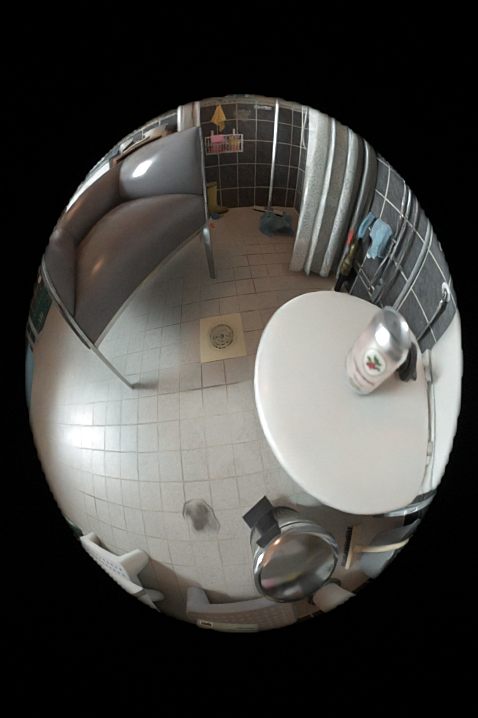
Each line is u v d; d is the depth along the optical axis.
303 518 0.378
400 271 0.509
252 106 0.553
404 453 0.204
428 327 0.386
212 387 0.729
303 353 0.282
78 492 0.483
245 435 0.653
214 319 0.864
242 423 0.671
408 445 0.208
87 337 0.419
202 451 0.628
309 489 0.211
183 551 0.467
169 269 1.032
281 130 0.780
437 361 0.248
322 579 0.226
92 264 0.383
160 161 0.433
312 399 0.252
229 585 0.411
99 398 0.694
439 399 0.219
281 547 0.278
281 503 0.551
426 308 0.398
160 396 0.710
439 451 0.167
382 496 0.185
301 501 0.550
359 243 0.740
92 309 0.401
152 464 0.598
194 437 0.648
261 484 0.582
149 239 0.499
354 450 0.219
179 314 0.880
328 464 0.216
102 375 0.743
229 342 0.815
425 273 0.357
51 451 0.523
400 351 0.154
